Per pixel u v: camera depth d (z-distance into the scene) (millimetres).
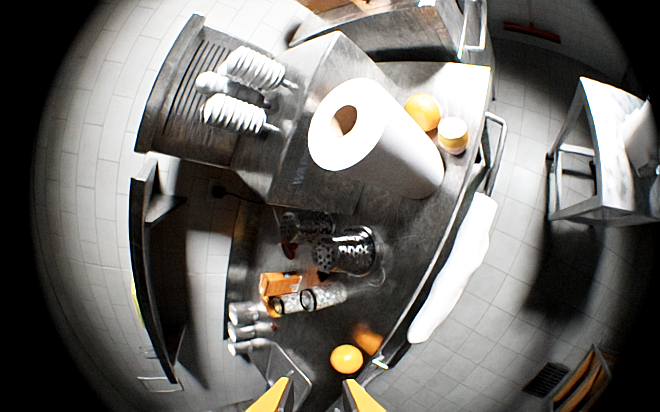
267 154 342
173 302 601
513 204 916
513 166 928
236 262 793
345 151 230
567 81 590
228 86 284
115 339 329
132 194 260
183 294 636
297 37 550
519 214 885
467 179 361
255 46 384
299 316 588
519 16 570
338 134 264
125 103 294
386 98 202
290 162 324
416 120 357
